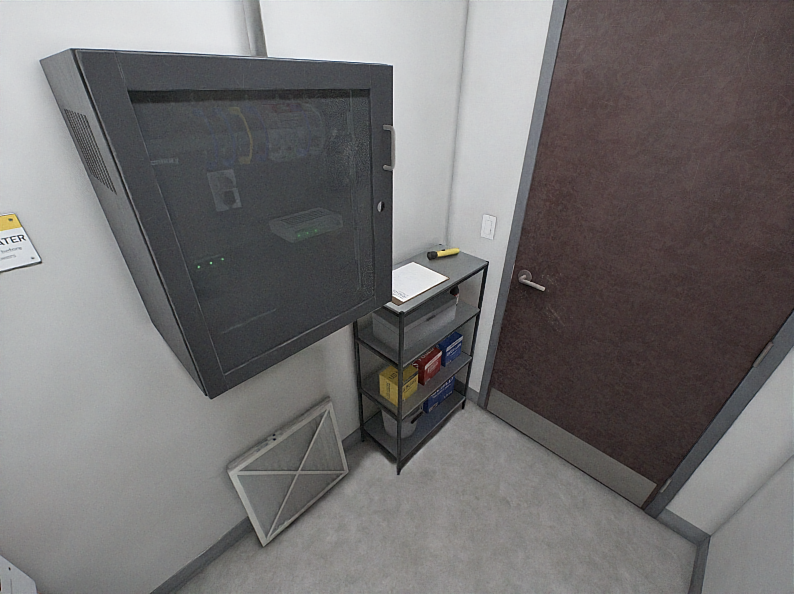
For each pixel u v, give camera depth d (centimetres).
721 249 111.7
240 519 153.2
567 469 187.2
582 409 170.8
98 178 65.1
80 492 98.6
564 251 147.9
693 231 115.0
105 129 45.8
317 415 158.9
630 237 128.7
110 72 43.9
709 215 110.7
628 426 157.2
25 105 64.9
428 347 154.2
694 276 119.4
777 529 106.7
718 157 104.1
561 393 175.9
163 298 63.5
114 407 97.1
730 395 126.2
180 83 49.7
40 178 70.0
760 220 102.8
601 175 127.7
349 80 69.1
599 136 123.5
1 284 71.5
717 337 121.3
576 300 152.3
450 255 172.2
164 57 47.3
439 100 146.8
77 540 103.0
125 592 122.6
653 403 145.5
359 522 163.5
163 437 111.5
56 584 103.1
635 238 127.7
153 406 105.3
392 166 82.2
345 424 186.3
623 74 112.3
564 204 140.7
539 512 168.1
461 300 201.3
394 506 169.9
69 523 99.5
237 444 135.8
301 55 98.8
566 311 157.5
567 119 128.5
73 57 42.4
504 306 180.3
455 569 147.8
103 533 108.3
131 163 49.0
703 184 108.9
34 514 91.8
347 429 189.6
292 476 158.2
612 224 131.3
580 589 141.9
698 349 126.7
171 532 127.9
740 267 110.0
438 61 138.1
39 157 68.8
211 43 82.5
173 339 76.1
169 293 59.3
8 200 67.8
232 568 146.8
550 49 123.8
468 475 184.0
